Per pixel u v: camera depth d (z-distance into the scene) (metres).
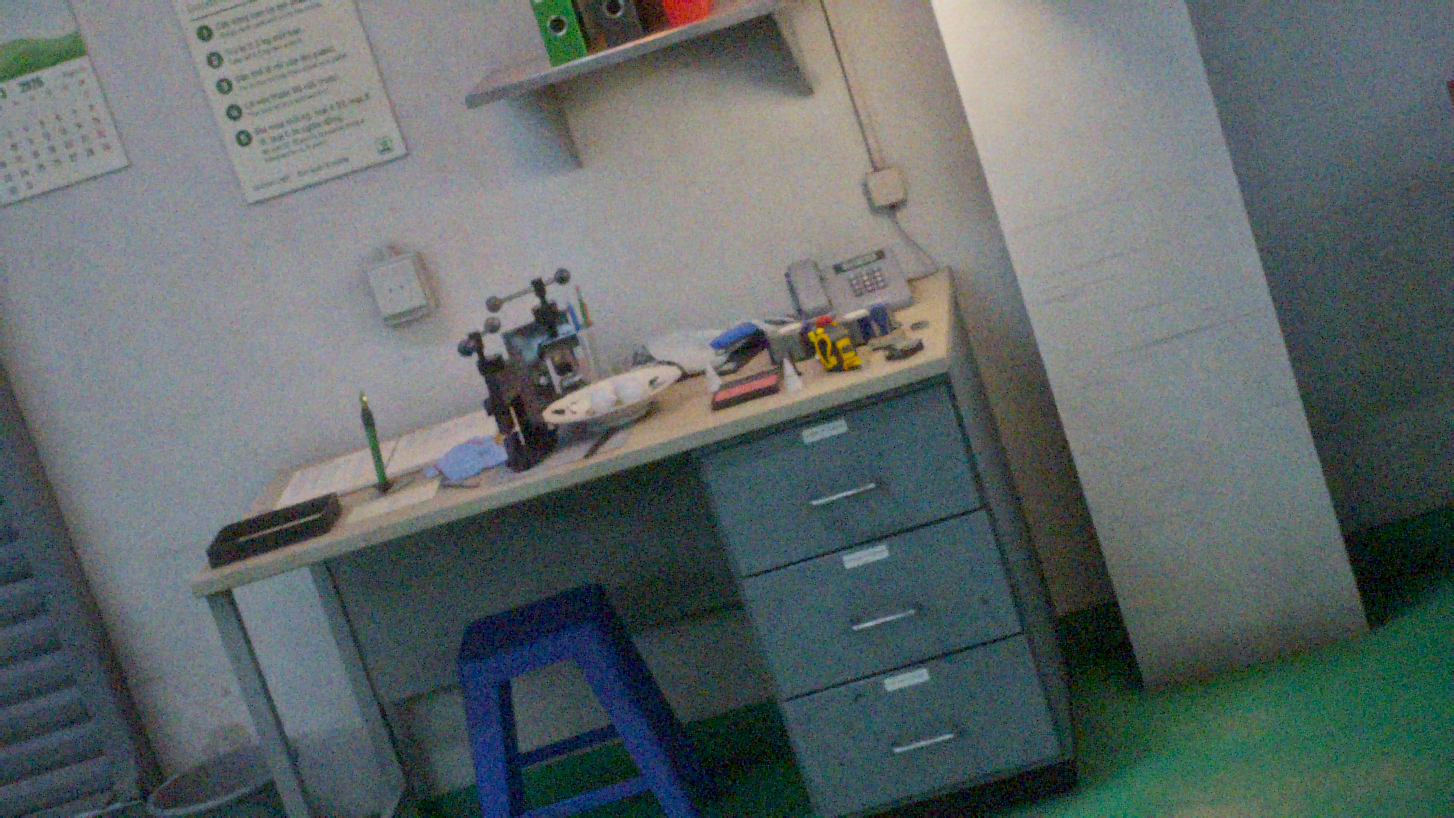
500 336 5.585
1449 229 5.399
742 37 5.416
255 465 5.683
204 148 5.545
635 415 5.112
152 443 5.689
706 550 5.585
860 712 5.033
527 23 5.441
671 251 5.521
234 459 5.684
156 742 5.834
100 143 5.554
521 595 5.634
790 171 5.468
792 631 5.009
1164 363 5.242
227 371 5.643
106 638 5.770
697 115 5.457
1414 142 5.367
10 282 5.636
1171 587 5.338
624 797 5.239
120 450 5.697
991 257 5.476
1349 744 4.899
